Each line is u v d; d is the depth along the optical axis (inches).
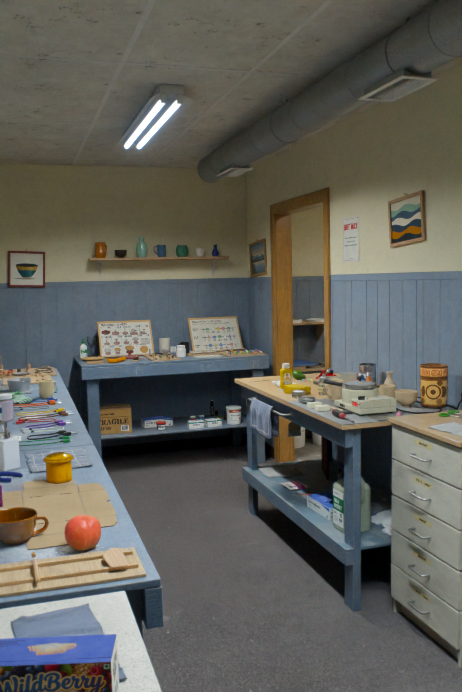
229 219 239.07
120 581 54.74
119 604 50.77
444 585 103.85
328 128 175.85
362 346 164.47
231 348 231.59
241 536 157.93
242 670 102.98
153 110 140.21
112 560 56.85
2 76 124.63
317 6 95.97
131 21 100.02
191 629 115.74
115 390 231.78
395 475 116.43
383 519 131.45
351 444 117.61
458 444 98.09
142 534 160.51
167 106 142.77
